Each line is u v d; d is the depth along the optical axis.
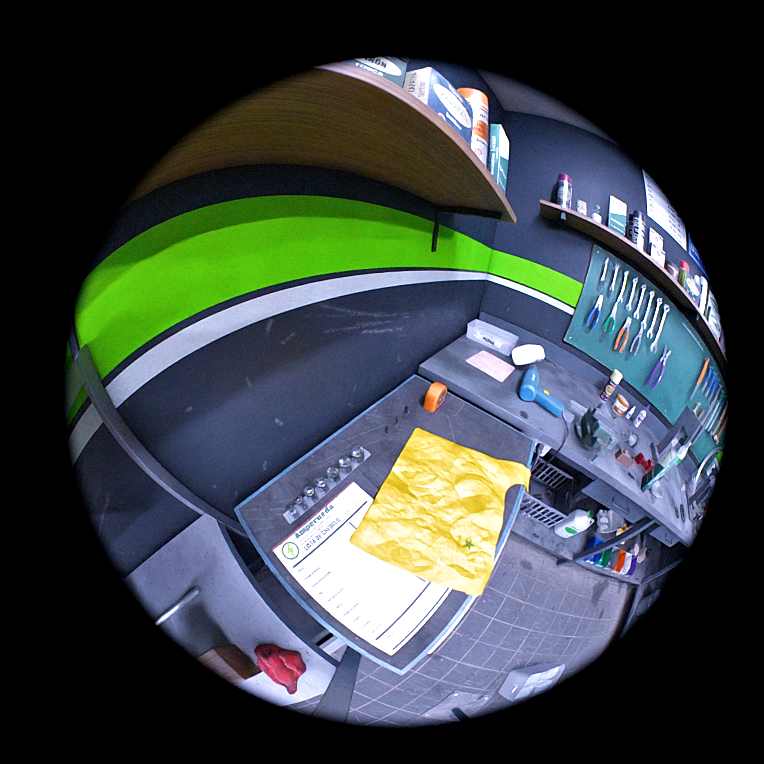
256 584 0.181
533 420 0.534
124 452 0.082
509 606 0.564
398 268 0.412
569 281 0.652
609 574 0.371
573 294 0.670
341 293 0.333
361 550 0.273
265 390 0.298
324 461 0.408
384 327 0.483
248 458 0.314
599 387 0.742
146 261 0.057
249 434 0.300
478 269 0.798
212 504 0.257
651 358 0.427
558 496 0.900
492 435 0.502
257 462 0.337
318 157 0.122
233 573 0.170
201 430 0.213
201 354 0.181
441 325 0.749
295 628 0.138
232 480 0.292
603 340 0.637
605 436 0.355
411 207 0.329
